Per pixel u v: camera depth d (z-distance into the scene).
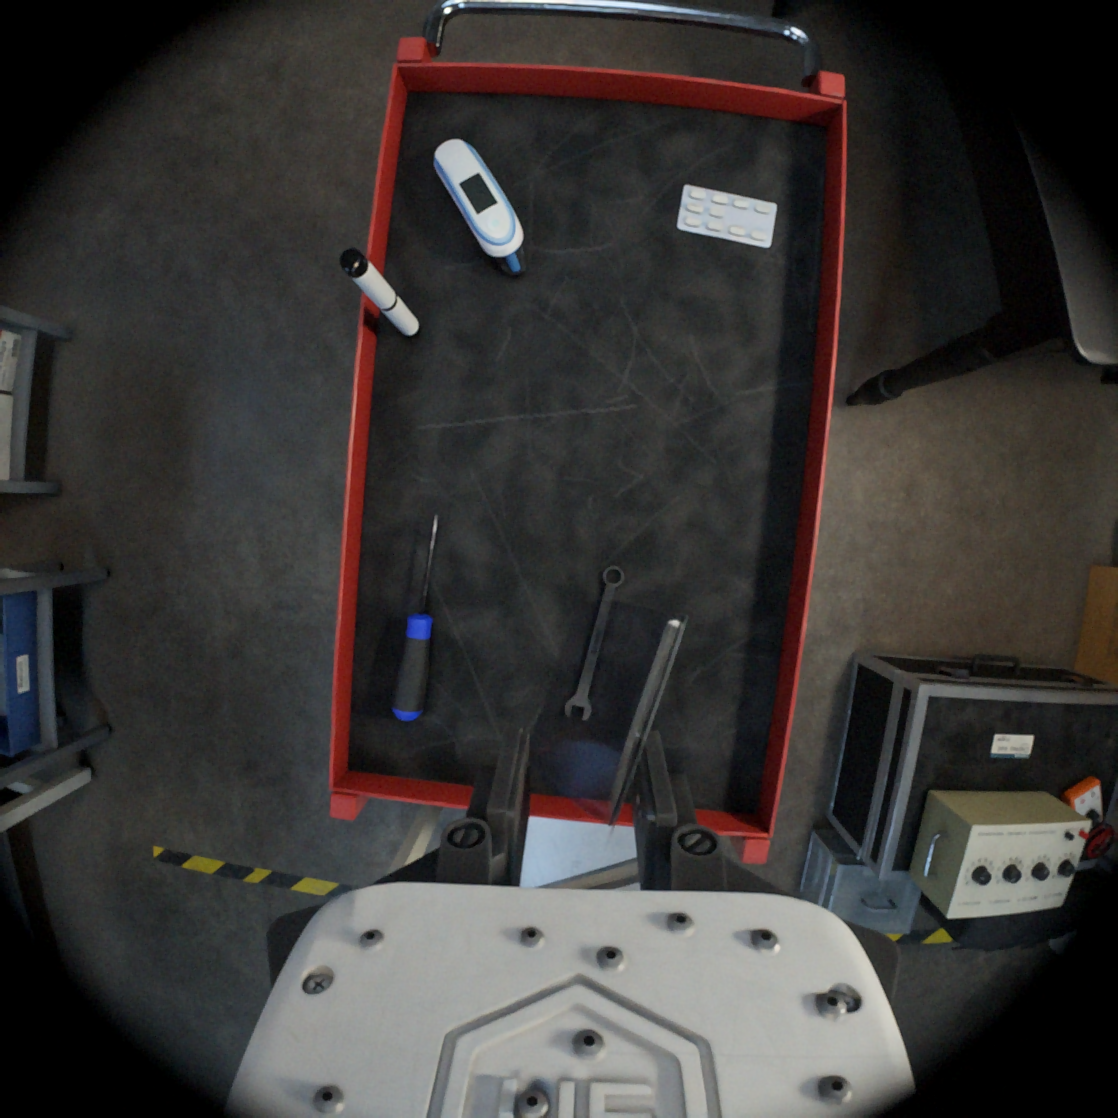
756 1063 0.067
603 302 0.537
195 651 1.435
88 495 1.417
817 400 0.520
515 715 0.569
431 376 0.548
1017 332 0.723
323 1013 0.075
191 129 1.334
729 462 0.543
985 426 1.312
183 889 1.492
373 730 0.576
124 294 1.374
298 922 0.114
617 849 1.166
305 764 1.444
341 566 0.525
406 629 0.567
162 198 1.351
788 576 0.548
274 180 1.338
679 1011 0.075
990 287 1.285
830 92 0.469
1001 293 0.750
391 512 0.559
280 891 1.476
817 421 0.517
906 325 1.303
